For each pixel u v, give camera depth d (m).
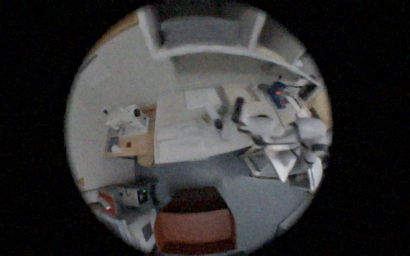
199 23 0.118
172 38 0.148
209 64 0.542
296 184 0.824
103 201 0.288
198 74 0.618
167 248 0.228
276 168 0.578
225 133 0.404
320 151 0.140
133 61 0.368
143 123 0.637
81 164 0.297
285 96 0.732
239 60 0.511
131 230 0.298
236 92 0.733
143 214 0.566
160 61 0.444
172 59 0.455
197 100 0.678
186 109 0.656
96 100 0.466
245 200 0.995
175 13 0.179
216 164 1.294
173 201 0.683
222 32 0.147
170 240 0.309
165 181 1.182
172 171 1.256
